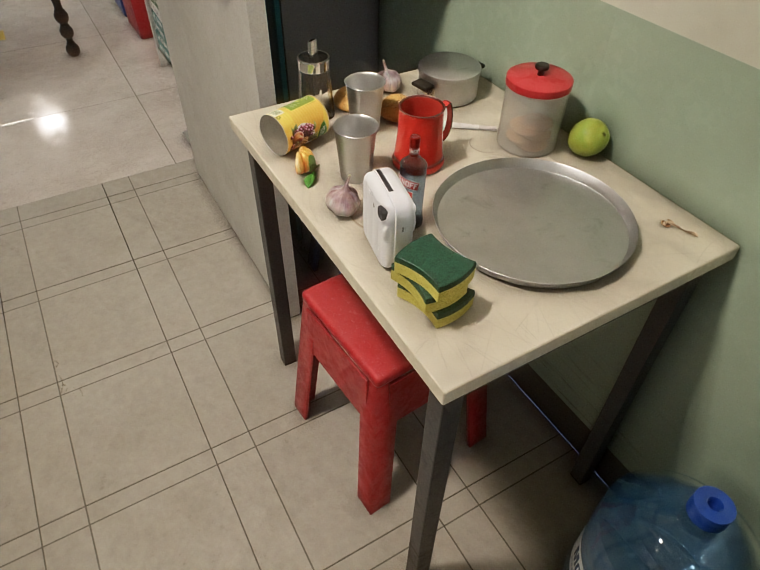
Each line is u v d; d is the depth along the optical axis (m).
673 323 1.033
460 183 1.009
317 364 1.481
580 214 0.952
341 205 0.917
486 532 1.344
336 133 0.952
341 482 1.425
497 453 1.485
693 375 1.079
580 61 1.060
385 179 0.812
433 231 0.922
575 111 1.110
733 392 1.015
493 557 1.305
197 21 1.527
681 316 1.057
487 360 0.742
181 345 1.721
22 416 1.546
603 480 1.436
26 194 2.233
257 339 1.741
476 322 0.787
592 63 1.038
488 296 0.822
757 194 0.860
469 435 1.460
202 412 1.561
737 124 0.851
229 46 1.350
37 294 1.861
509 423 1.548
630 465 1.326
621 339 1.212
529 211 0.956
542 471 1.452
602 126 1.031
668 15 0.886
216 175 2.019
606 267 0.863
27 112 2.670
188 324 1.779
